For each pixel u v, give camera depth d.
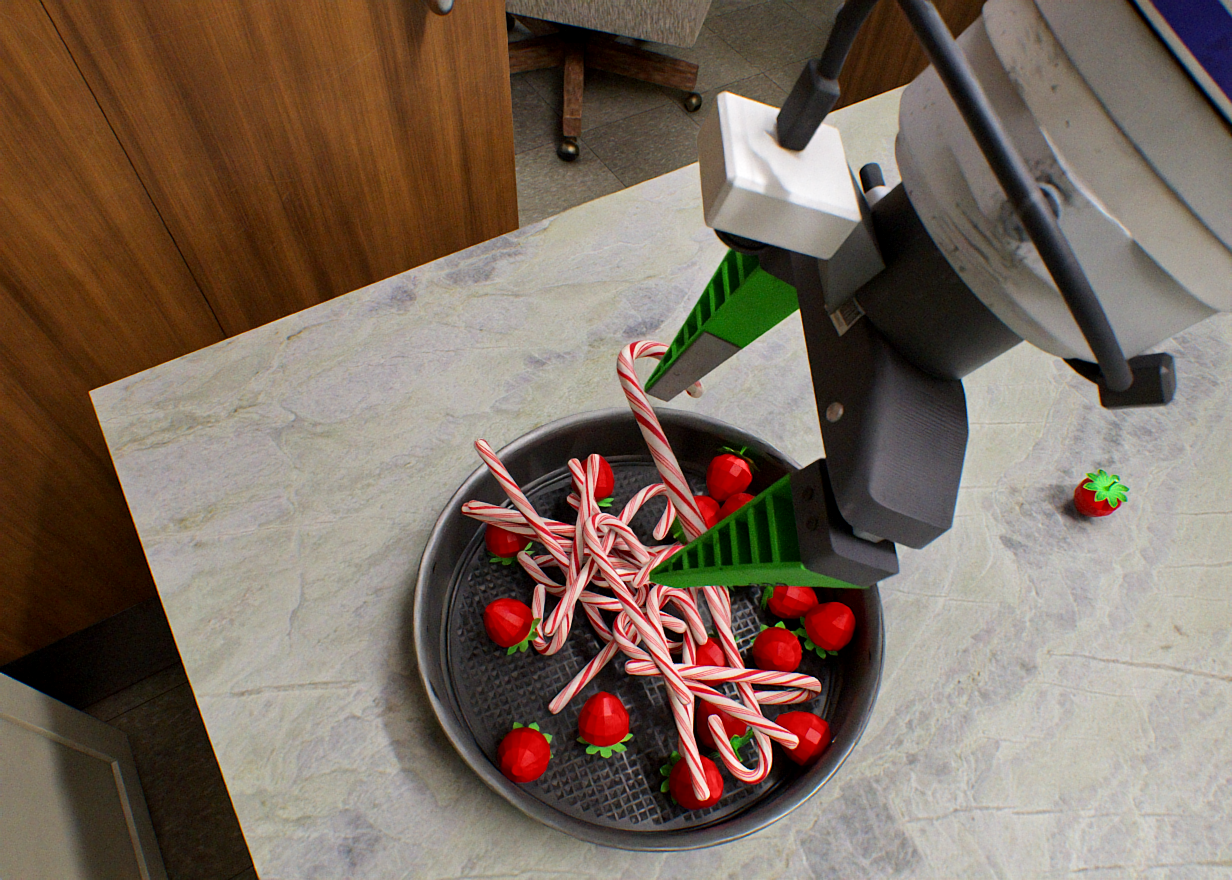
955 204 0.176
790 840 0.480
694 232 0.776
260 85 0.627
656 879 0.466
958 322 0.204
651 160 1.949
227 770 0.488
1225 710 0.536
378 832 0.473
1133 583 0.586
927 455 0.213
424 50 0.679
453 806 0.483
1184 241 0.156
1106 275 0.166
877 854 0.478
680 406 0.659
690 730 0.456
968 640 0.556
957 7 1.467
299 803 0.480
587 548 0.529
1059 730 0.524
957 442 0.220
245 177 0.679
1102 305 0.172
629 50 1.984
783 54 2.239
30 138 0.570
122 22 0.546
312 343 0.679
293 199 0.719
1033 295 0.174
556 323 0.703
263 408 0.639
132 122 0.597
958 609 0.569
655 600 0.505
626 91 2.106
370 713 0.511
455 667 0.522
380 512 0.592
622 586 0.486
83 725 0.969
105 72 0.563
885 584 0.577
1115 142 0.151
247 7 0.580
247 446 0.619
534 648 0.532
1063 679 0.543
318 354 0.672
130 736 1.160
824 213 0.186
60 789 0.862
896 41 1.613
